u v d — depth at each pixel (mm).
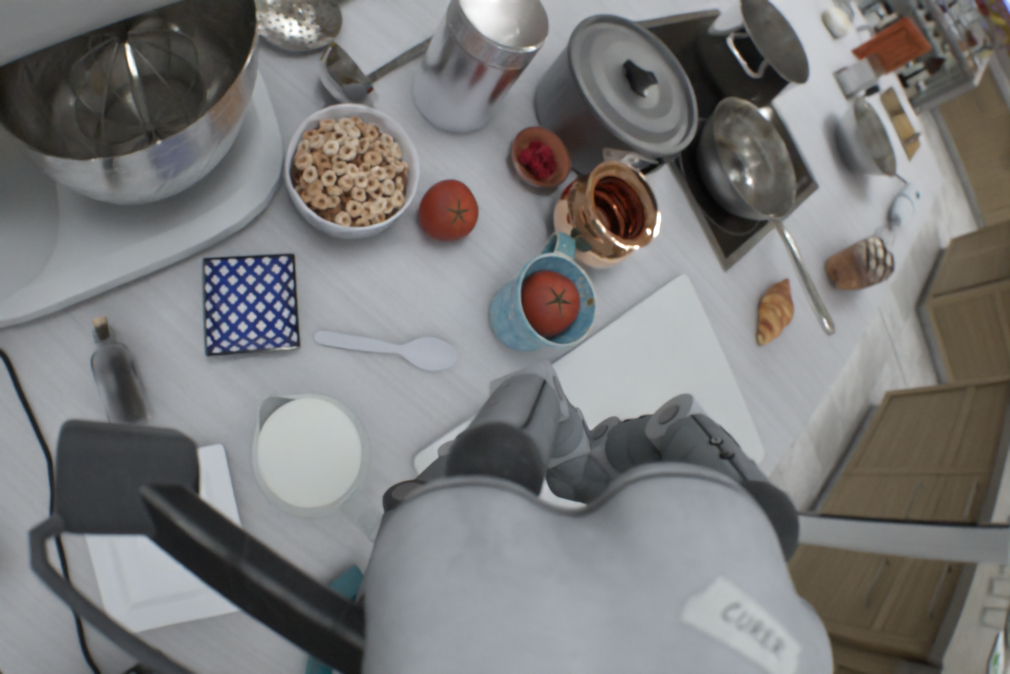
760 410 726
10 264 317
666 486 75
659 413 145
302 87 515
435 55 488
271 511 436
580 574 68
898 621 1243
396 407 504
